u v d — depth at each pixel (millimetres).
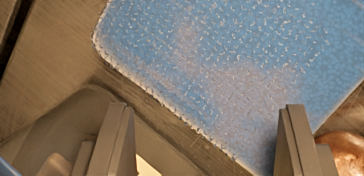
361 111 256
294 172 138
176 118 308
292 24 236
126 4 265
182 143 315
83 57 314
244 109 268
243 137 272
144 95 309
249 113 267
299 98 252
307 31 234
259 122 266
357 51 228
